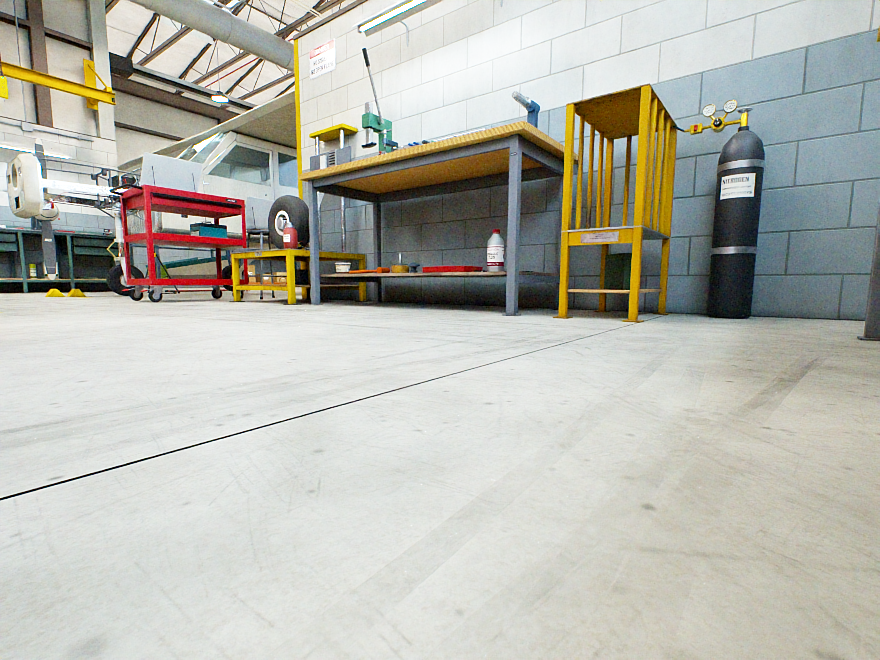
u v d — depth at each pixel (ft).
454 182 10.133
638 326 5.529
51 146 21.829
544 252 9.330
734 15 7.039
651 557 0.875
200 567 0.840
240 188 18.011
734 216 6.639
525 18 9.117
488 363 2.968
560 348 3.656
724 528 0.979
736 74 7.092
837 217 6.524
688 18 7.414
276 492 1.140
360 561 0.859
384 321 6.129
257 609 0.733
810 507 1.072
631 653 0.648
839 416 1.807
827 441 1.520
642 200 5.954
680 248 7.794
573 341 4.095
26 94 21.341
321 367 2.812
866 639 0.675
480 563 0.854
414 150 7.976
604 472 1.266
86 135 22.876
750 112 7.028
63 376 2.523
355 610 0.731
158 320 6.181
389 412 1.844
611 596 0.766
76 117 22.889
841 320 6.521
